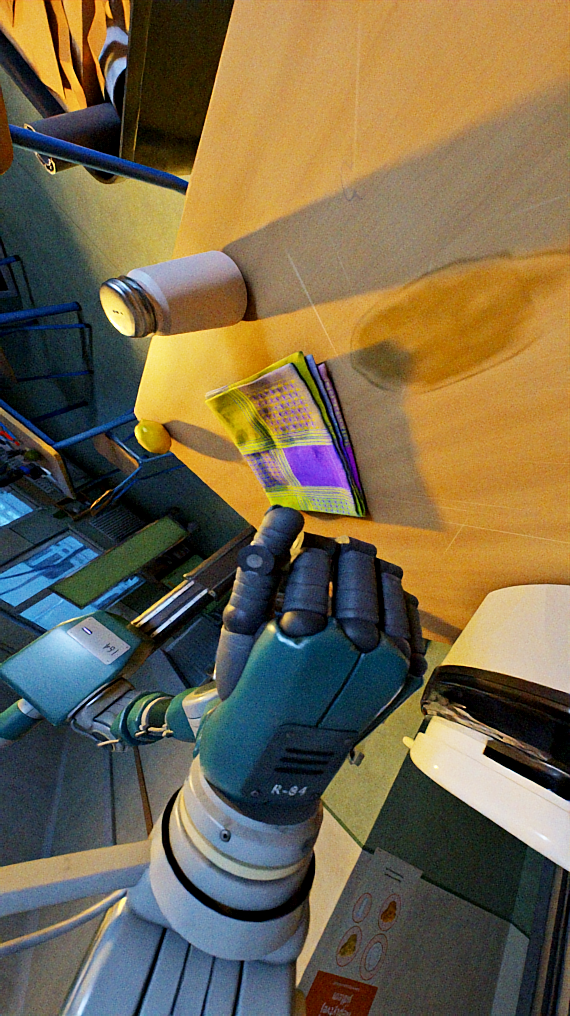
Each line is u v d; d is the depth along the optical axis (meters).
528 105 0.116
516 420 0.205
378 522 0.382
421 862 1.351
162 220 0.894
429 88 0.125
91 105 0.419
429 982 1.277
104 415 2.350
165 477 2.718
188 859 0.099
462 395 0.211
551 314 0.157
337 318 0.216
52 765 2.871
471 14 0.109
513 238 0.144
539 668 0.228
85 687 0.569
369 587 0.117
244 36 0.140
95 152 0.368
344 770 1.485
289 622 0.101
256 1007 0.091
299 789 0.105
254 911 0.092
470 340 0.184
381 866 1.229
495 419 0.211
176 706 0.431
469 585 0.382
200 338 0.303
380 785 1.347
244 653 0.111
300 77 0.141
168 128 0.427
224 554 0.947
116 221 0.979
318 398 0.263
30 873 0.098
